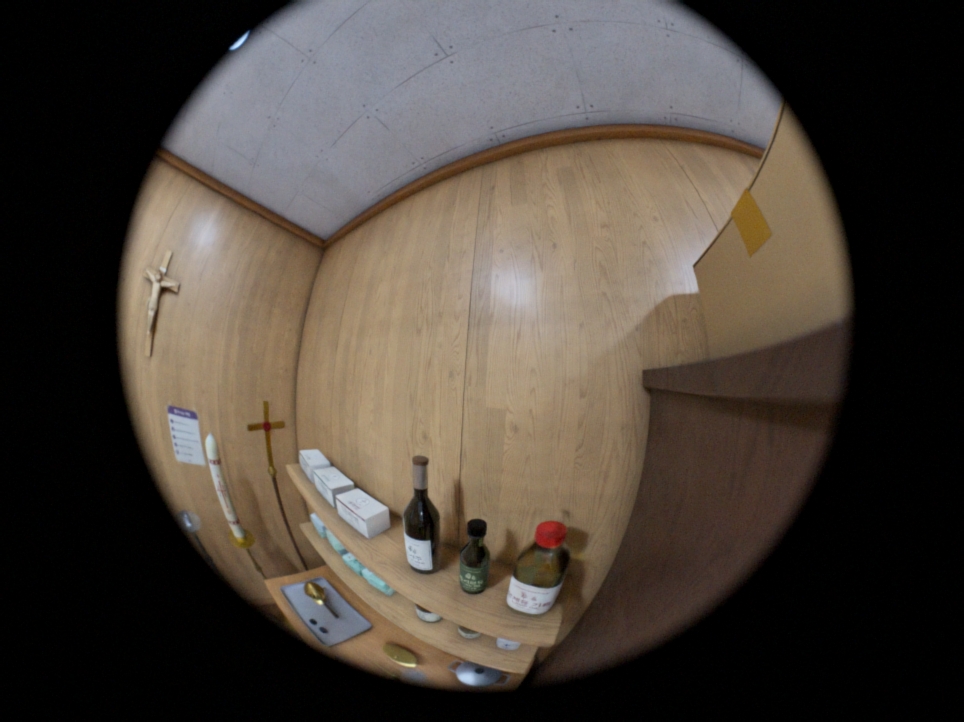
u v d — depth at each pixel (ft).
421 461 0.994
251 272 2.110
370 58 0.670
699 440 0.338
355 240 2.835
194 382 0.905
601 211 1.277
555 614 0.311
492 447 1.204
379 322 1.972
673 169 1.043
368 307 2.133
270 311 2.509
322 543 1.041
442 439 1.363
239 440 1.469
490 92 1.212
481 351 1.413
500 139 1.757
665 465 0.513
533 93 1.180
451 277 1.694
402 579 0.581
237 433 1.480
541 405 1.156
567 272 1.291
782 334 0.181
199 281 1.105
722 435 0.239
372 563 0.647
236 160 0.928
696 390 0.369
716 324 0.589
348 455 1.778
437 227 1.957
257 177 1.449
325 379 2.290
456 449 1.298
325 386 2.258
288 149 1.313
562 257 1.330
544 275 1.356
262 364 2.277
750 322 0.351
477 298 1.533
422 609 0.513
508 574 0.741
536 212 1.509
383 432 1.617
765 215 0.185
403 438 1.508
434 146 1.846
